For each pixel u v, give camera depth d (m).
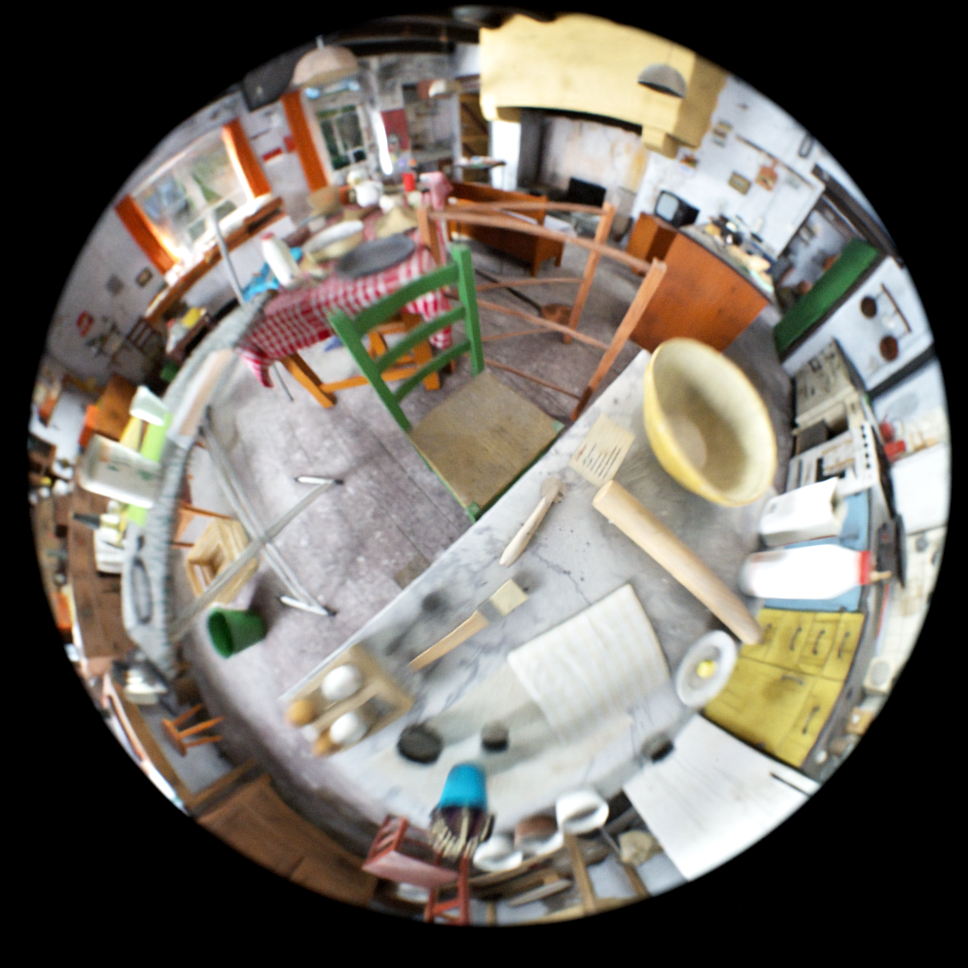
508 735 0.240
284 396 1.403
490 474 0.772
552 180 2.381
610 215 0.694
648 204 1.626
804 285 1.675
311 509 1.167
